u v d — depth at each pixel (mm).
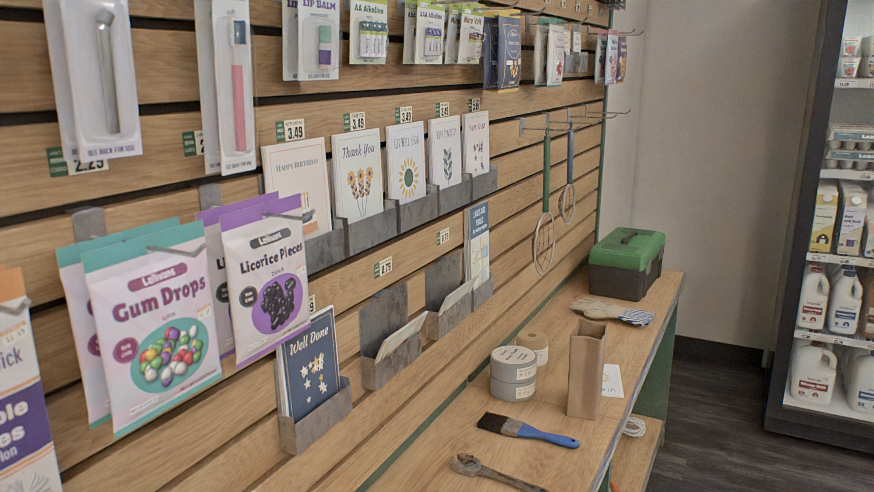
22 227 562
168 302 597
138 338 574
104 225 629
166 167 689
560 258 2165
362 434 1129
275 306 733
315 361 958
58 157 582
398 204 1090
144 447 708
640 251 2137
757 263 3236
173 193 707
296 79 815
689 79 3166
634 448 2435
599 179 2522
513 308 1787
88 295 566
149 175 671
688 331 3480
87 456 646
